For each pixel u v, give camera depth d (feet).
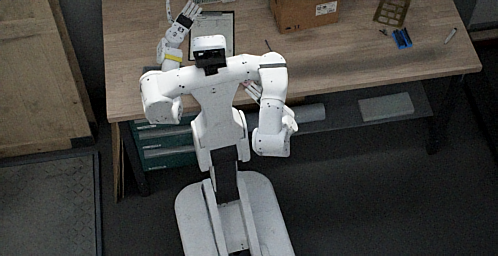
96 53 12.915
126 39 11.110
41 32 11.217
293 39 11.046
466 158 13.065
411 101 13.039
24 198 12.582
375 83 10.585
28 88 12.143
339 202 12.584
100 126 13.632
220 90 8.416
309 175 12.916
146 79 8.361
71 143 13.219
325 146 13.274
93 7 11.914
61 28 11.495
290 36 11.084
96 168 12.927
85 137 13.158
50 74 11.987
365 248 12.065
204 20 11.298
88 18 12.117
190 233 10.940
